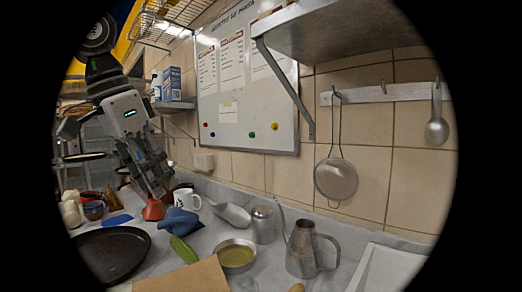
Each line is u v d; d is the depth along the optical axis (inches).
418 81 13.02
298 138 21.53
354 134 17.42
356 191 17.84
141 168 10.21
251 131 26.95
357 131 17.19
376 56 15.05
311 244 15.35
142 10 27.99
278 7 21.05
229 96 29.59
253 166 27.97
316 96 19.71
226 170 33.07
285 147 23.00
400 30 10.51
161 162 11.34
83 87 35.99
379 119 15.68
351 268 16.06
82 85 35.72
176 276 14.74
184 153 44.73
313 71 19.57
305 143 21.37
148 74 59.67
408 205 14.56
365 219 17.48
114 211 29.24
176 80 35.16
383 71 14.87
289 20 10.74
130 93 9.29
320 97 19.26
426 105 12.87
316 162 20.62
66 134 7.21
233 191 29.71
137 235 22.28
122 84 9.33
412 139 13.97
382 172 15.97
